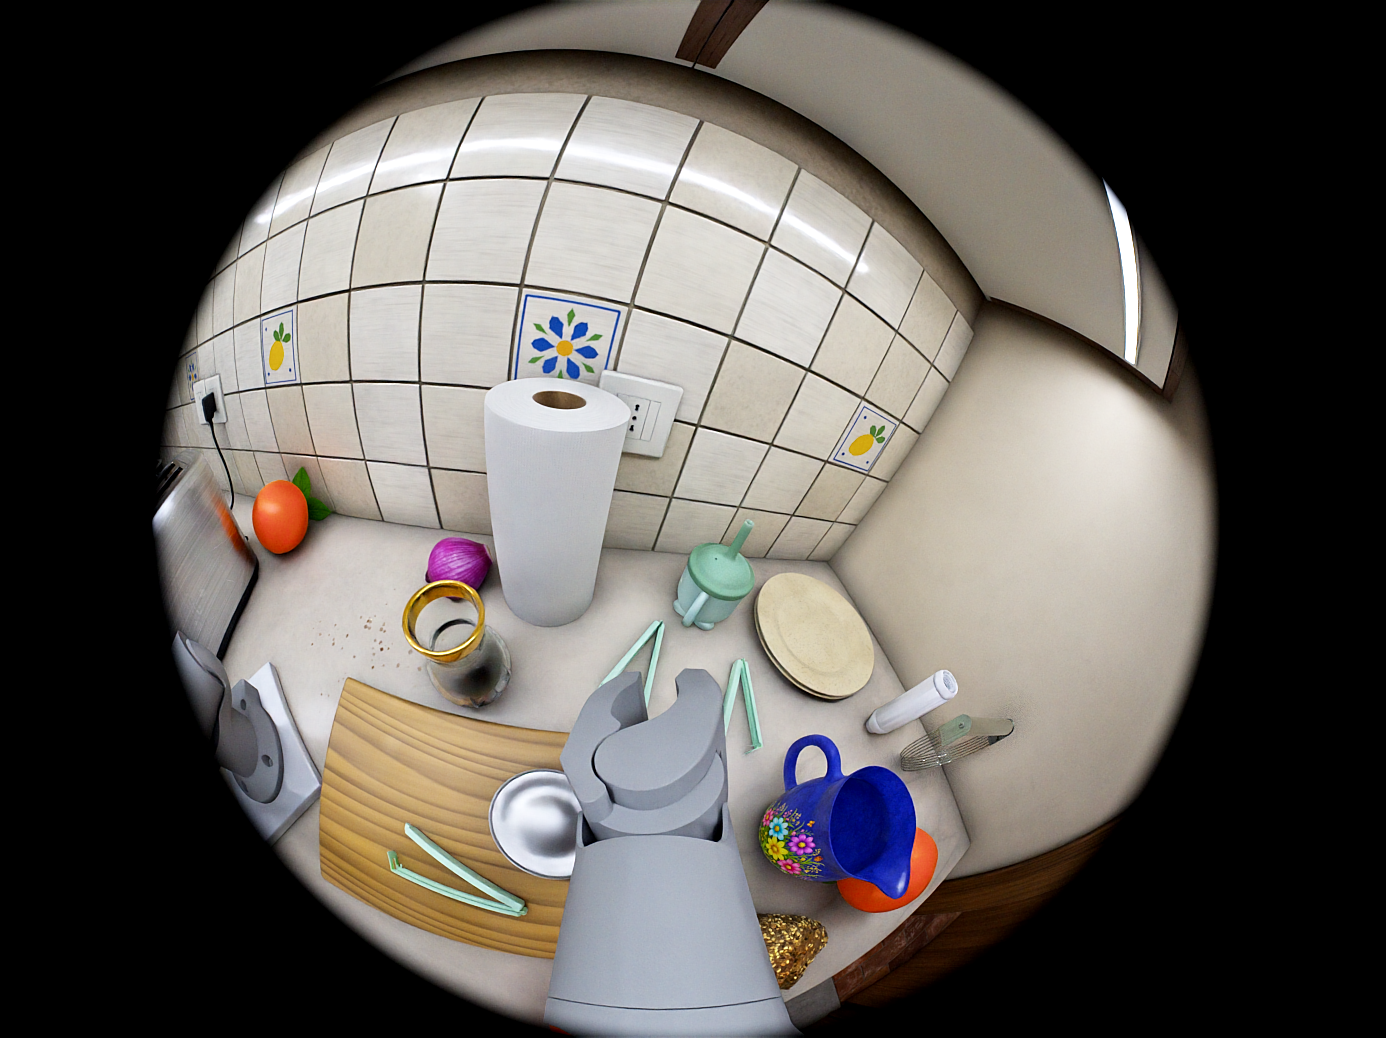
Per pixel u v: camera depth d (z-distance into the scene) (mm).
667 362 270
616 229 179
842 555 545
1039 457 215
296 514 171
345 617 184
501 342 218
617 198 159
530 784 141
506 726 191
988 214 93
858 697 334
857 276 230
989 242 129
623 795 80
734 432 337
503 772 159
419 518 307
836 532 512
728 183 161
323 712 105
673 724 119
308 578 177
